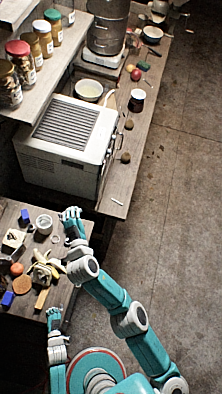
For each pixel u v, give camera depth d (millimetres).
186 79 3340
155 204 2391
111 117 1236
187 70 3435
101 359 1621
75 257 615
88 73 1751
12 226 1171
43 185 1350
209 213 2434
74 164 1128
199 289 2080
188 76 3377
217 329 1958
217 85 3380
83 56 1695
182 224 2336
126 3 1439
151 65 2022
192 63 3526
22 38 946
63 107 1219
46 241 1163
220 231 2361
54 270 1076
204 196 2517
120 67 1757
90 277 586
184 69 3435
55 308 952
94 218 1979
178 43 3704
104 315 1885
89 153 1117
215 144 2871
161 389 662
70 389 1527
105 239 1741
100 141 1157
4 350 1695
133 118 1722
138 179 2494
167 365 678
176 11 2073
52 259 1090
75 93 1749
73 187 1300
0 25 645
